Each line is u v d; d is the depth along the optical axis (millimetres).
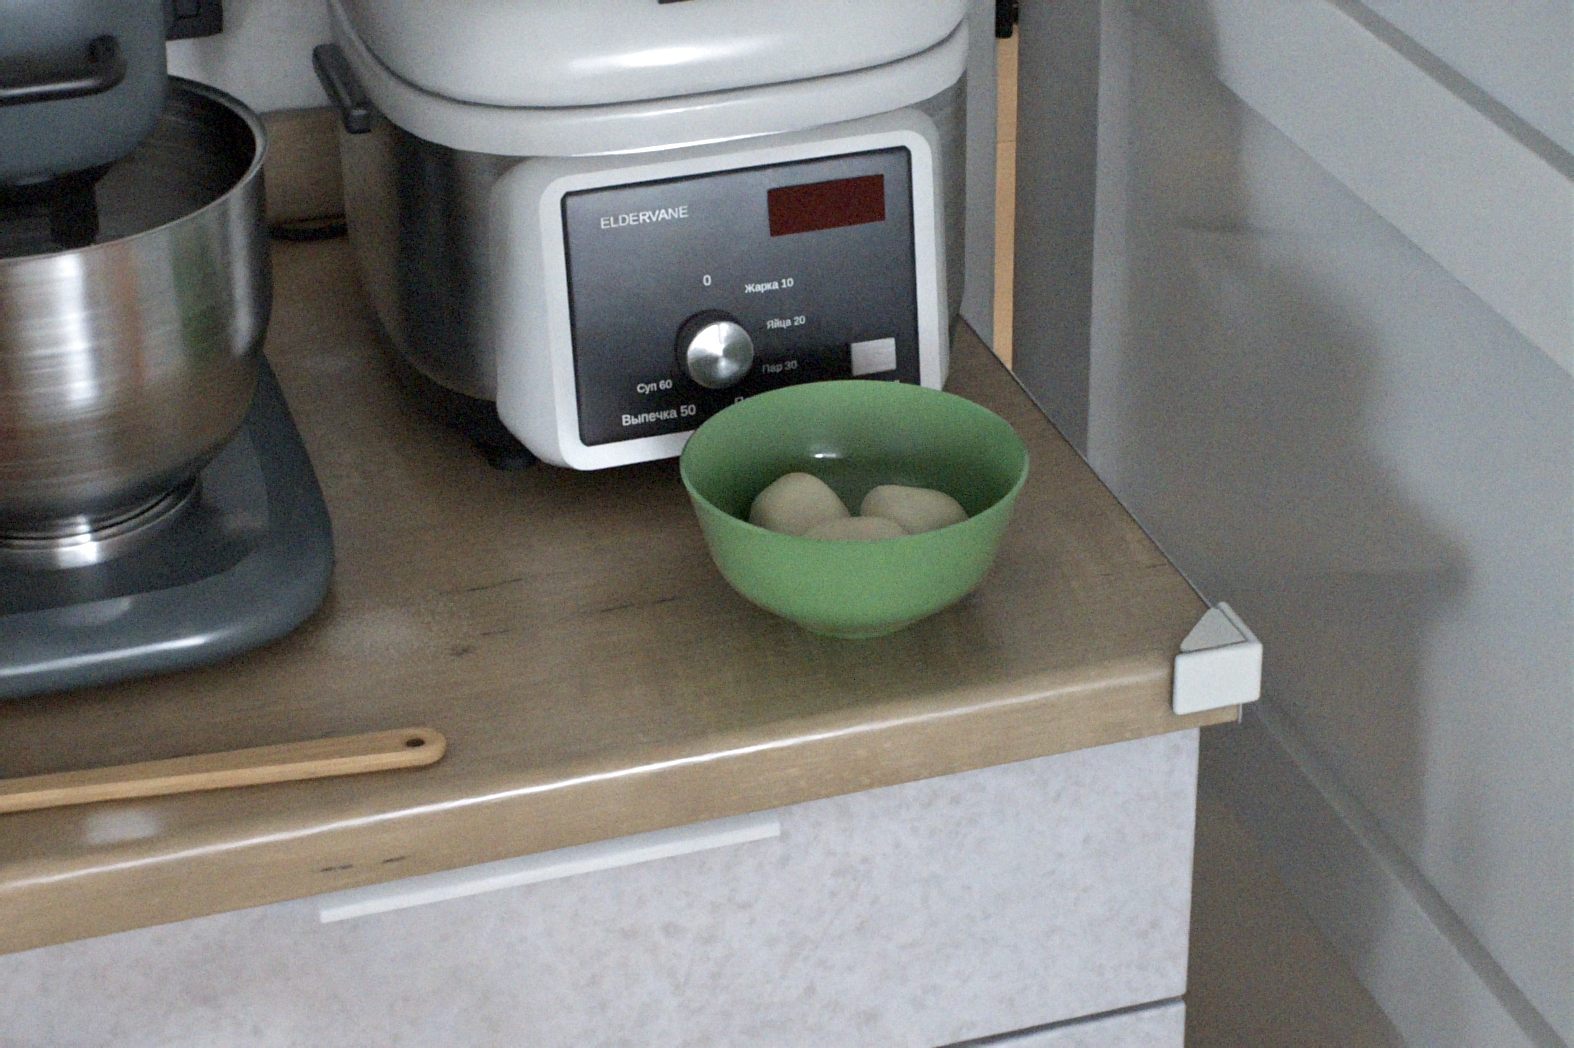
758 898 1405
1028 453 1551
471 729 1346
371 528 1498
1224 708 1406
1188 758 1442
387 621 1424
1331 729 1668
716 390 1494
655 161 1451
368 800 1303
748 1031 1437
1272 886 1777
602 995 1403
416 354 1541
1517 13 1368
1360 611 1612
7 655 1348
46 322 1297
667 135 1457
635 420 1487
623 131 1451
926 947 1446
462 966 1374
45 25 1261
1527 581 1439
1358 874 1628
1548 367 1391
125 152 1311
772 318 1490
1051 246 1898
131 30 1281
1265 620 1728
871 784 1367
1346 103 1503
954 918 1443
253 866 1293
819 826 1397
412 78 1463
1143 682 1386
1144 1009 1505
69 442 1329
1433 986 1564
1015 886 1445
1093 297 1848
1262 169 1641
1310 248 1601
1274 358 1663
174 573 1389
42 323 1297
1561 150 1347
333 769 1313
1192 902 1897
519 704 1363
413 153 1483
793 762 1350
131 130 1302
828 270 1490
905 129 1480
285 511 1440
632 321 1470
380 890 1325
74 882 1272
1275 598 1711
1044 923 1460
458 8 1440
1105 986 1488
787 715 1352
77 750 1337
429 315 1519
